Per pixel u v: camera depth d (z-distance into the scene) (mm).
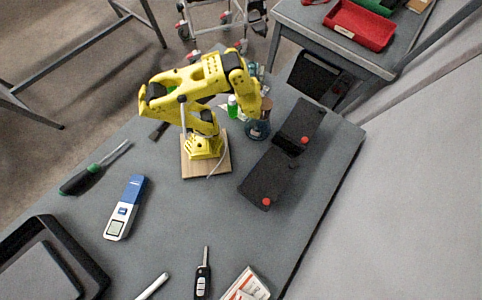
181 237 400
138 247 389
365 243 287
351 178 465
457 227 192
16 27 1578
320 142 502
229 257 392
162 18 1722
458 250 178
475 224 180
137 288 364
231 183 448
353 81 1488
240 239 406
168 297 362
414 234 227
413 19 716
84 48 1329
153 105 238
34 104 1332
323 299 289
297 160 480
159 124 493
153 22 1354
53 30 1591
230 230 411
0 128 1253
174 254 388
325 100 1257
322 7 709
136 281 368
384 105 576
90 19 1663
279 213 430
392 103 532
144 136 478
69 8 1696
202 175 437
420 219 233
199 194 435
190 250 392
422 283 187
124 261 378
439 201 226
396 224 260
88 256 371
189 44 1627
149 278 371
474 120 256
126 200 398
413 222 239
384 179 347
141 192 418
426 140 315
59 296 340
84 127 1292
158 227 404
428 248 203
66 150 1227
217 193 438
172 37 1645
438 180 246
